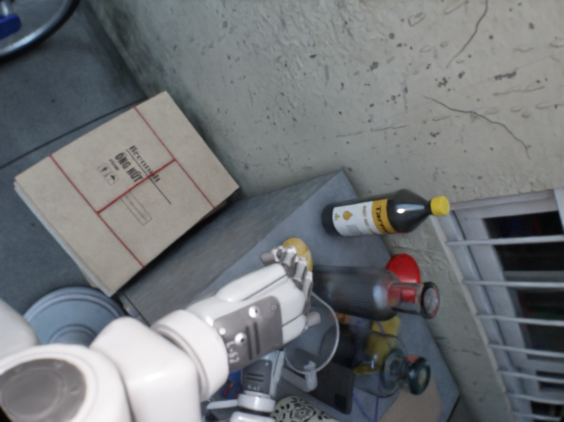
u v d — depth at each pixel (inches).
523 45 15.16
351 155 28.61
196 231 44.92
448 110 20.35
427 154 23.34
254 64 30.37
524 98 16.66
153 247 36.43
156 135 38.64
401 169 25.75
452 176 22.89
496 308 29.05
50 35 41.37
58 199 31.47
